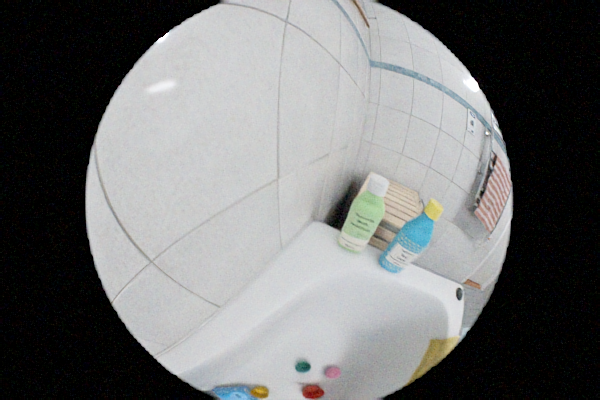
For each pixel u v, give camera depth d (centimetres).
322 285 28.1
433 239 62.2
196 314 12.0
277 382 14.3
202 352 7.3
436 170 47.6
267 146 15.3
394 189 56.2
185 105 5.6
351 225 27.1
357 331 33.6
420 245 17.9
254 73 8.6
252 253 21.3
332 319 39.3
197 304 12.2
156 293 6.0
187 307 10.4
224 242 15.0
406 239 20.0
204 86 5.9
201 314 13.1
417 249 18.6
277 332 31.9
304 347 32.2
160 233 7.2
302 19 5.4
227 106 8.8
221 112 8.6
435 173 48.8
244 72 7.8
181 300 9.5
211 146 9.5
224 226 14.3
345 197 89.4
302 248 31.8
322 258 29.7
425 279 20.9
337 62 17.7
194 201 9.9
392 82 39.5
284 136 17.0
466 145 24.7
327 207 53.7
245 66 7.4
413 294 20.4
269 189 19.1
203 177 10.0
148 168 5.1
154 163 5.4
